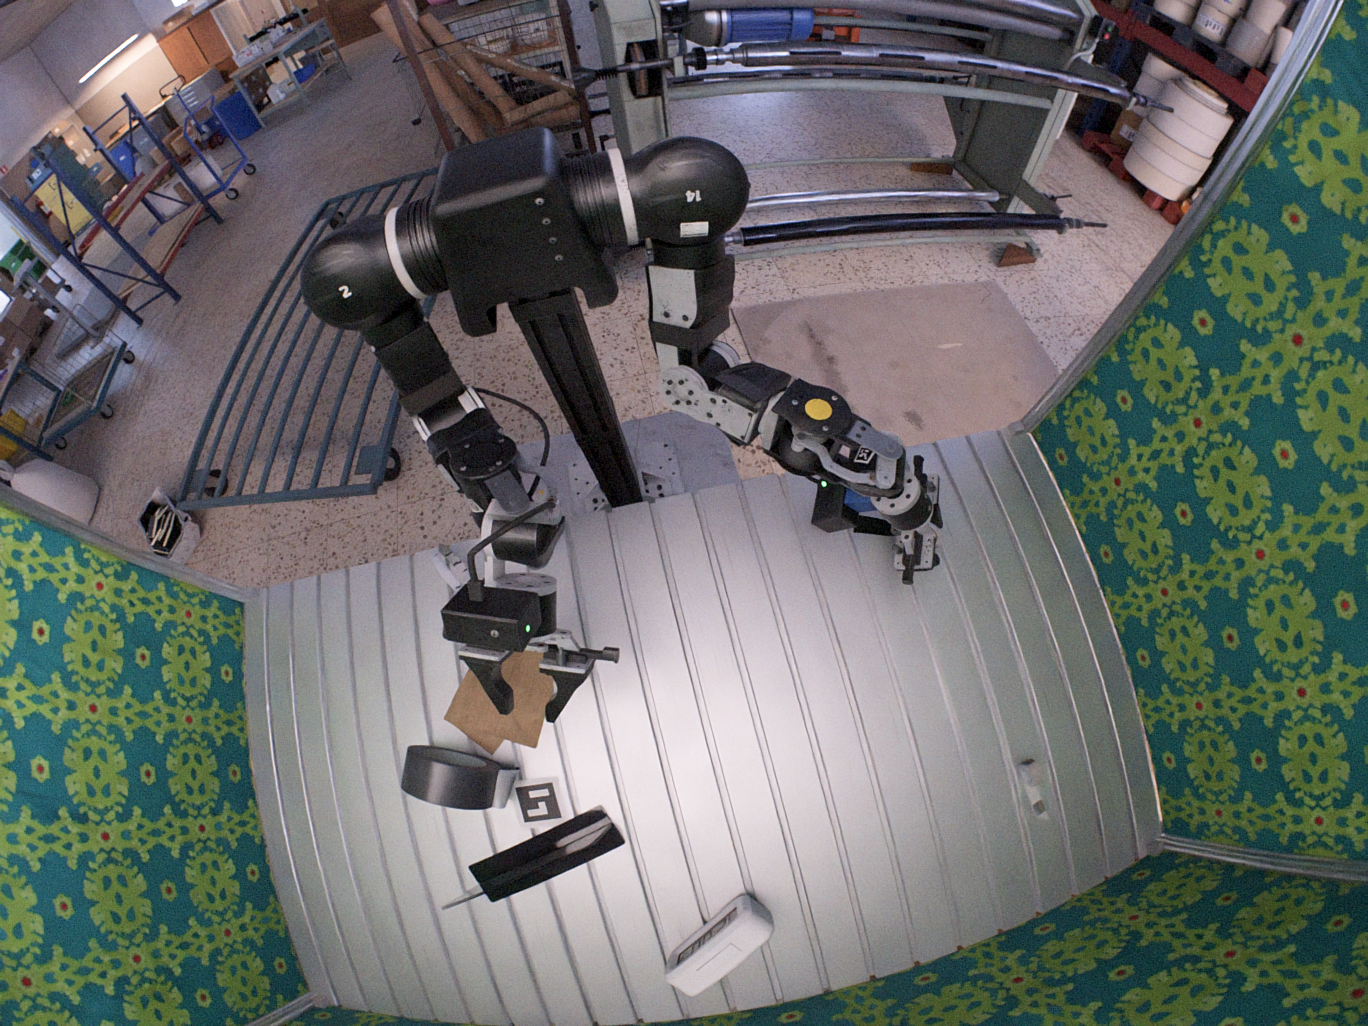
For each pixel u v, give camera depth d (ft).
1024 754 1.796
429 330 1.523
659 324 1.673
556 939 1.615
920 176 7.250
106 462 6.149
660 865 1.740
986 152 6.213
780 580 2.156
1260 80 3.249
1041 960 1.174
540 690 2.022
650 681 2.027
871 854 1.704
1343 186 0.463
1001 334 5.789
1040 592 2.055
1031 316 5.939
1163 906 1.093
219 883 1.346
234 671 2.016
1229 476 1.222
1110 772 1.709
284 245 7.824
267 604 2.243
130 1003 0.556
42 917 0.461
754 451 5.325
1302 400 0.863
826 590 2.128
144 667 1.451
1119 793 1.663
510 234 1.208
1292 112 0.486
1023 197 5.789
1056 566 2.093
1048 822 1.665
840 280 6.227
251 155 10.918
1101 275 6.298
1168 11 3.977
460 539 5.133
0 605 0.797
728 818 1.837
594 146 5.818
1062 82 3.210
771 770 1.902
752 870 1.714
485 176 1.101
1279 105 0.495
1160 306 1.329
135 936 0.787
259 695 2.037
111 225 5.350
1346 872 0.518
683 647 2.078
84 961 0.507
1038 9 3.031
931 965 1.443
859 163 7.403
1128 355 1.570
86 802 0.909
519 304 1.572
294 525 5.323
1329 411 0.773
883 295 6.076
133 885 0.923
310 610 2.201
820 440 1.726
